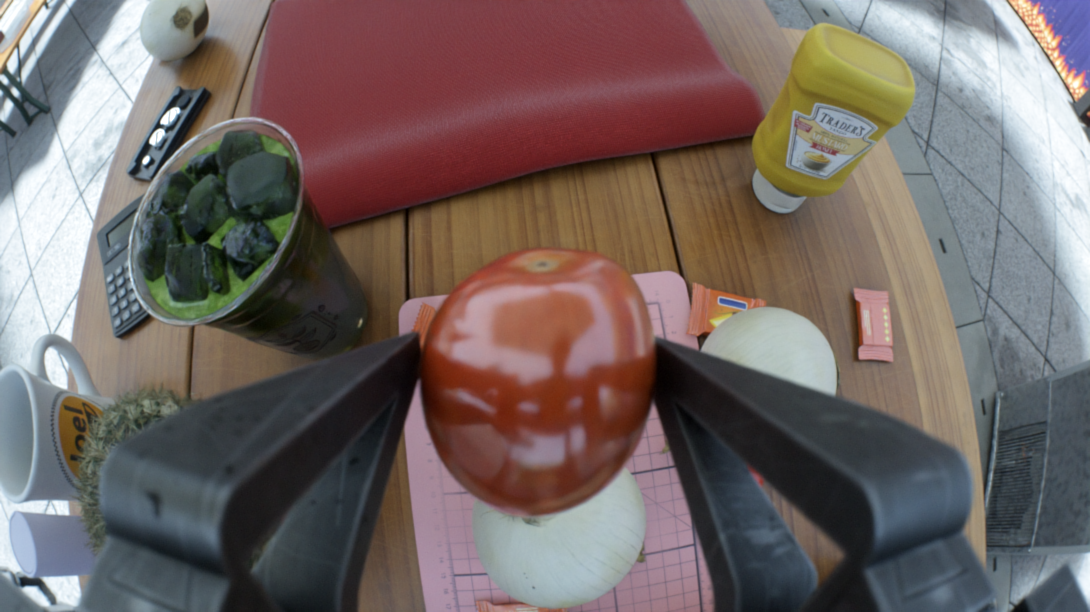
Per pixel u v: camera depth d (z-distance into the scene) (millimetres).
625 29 390
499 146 327
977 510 501
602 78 366
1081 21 1251
